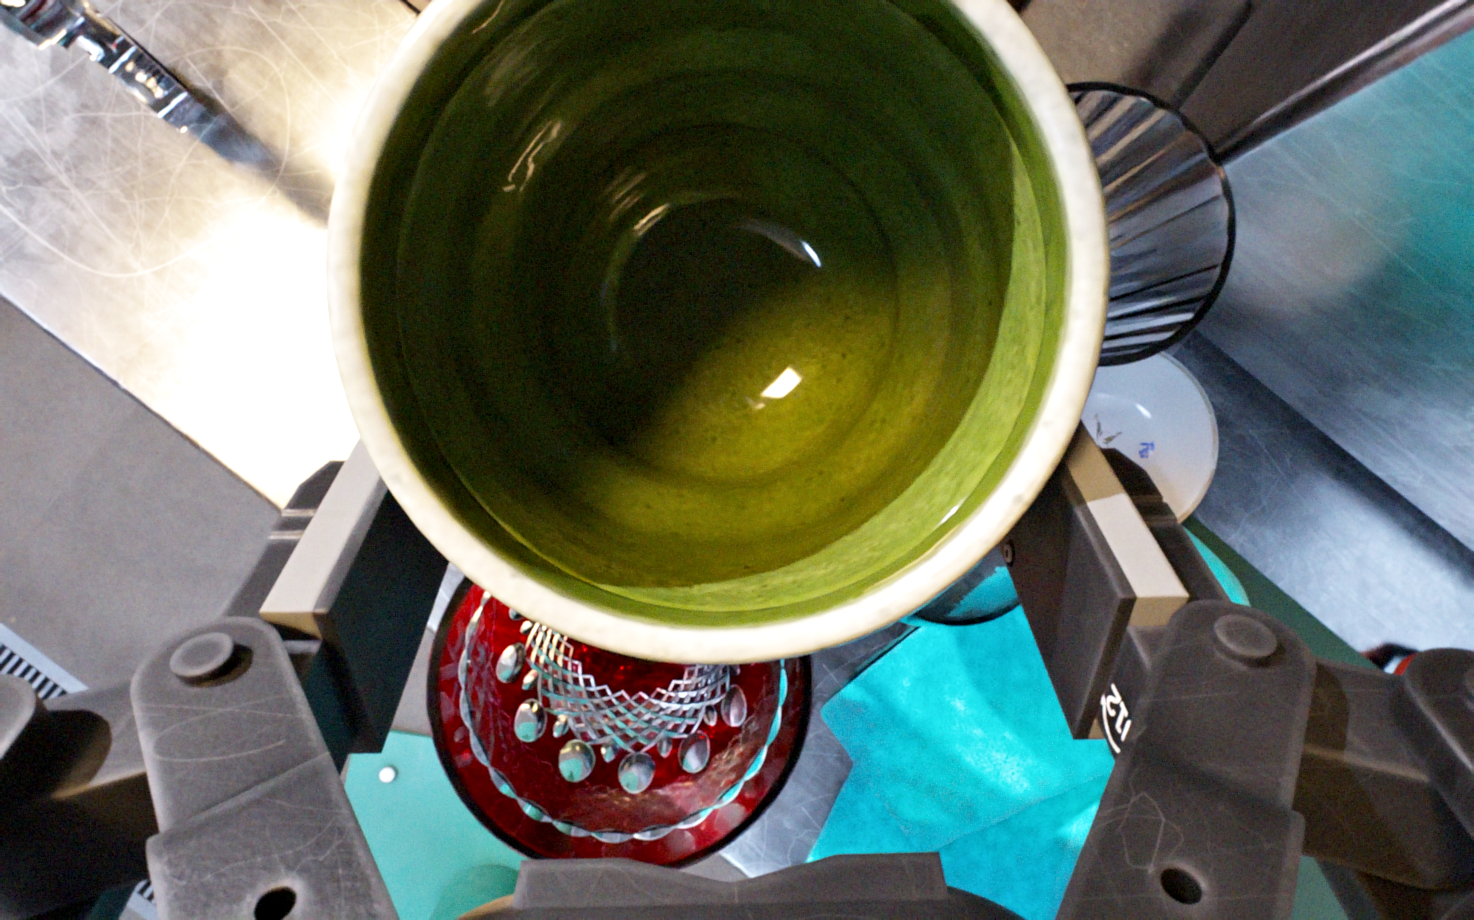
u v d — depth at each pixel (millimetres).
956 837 341
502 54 102
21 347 1101
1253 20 346
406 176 100
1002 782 342
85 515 1103
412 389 105
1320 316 293
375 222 96
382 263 100
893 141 136
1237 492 367
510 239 140
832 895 64
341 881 58
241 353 342
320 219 345
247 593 95
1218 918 56
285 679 79
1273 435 369
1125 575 90
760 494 156
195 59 343
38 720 77
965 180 121
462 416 118
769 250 174
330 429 344
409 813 1110
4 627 1094
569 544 117
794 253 174
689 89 142
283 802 63
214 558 1112
